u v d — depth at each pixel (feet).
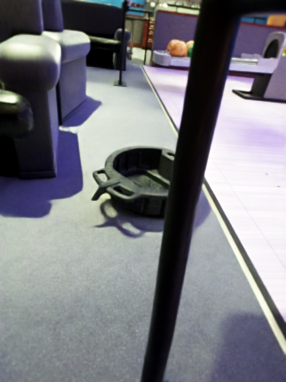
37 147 3.606
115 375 1.875
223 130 6.869
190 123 0.676
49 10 4.792
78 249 2.848
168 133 6.238
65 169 4.269
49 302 2.290
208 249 3.070
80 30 13.345
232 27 0.569
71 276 2.544
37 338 2.028
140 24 25.866
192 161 0.715
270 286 2.688
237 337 2.210
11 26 3.751
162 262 0.886
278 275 2.827
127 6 8.429
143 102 8.429
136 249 2.945
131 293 2.459
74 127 5.894
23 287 2.385
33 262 2.633
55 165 4.063
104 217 3.354
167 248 0.853
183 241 0.831
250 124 7.645
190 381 1.895
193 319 2.305
